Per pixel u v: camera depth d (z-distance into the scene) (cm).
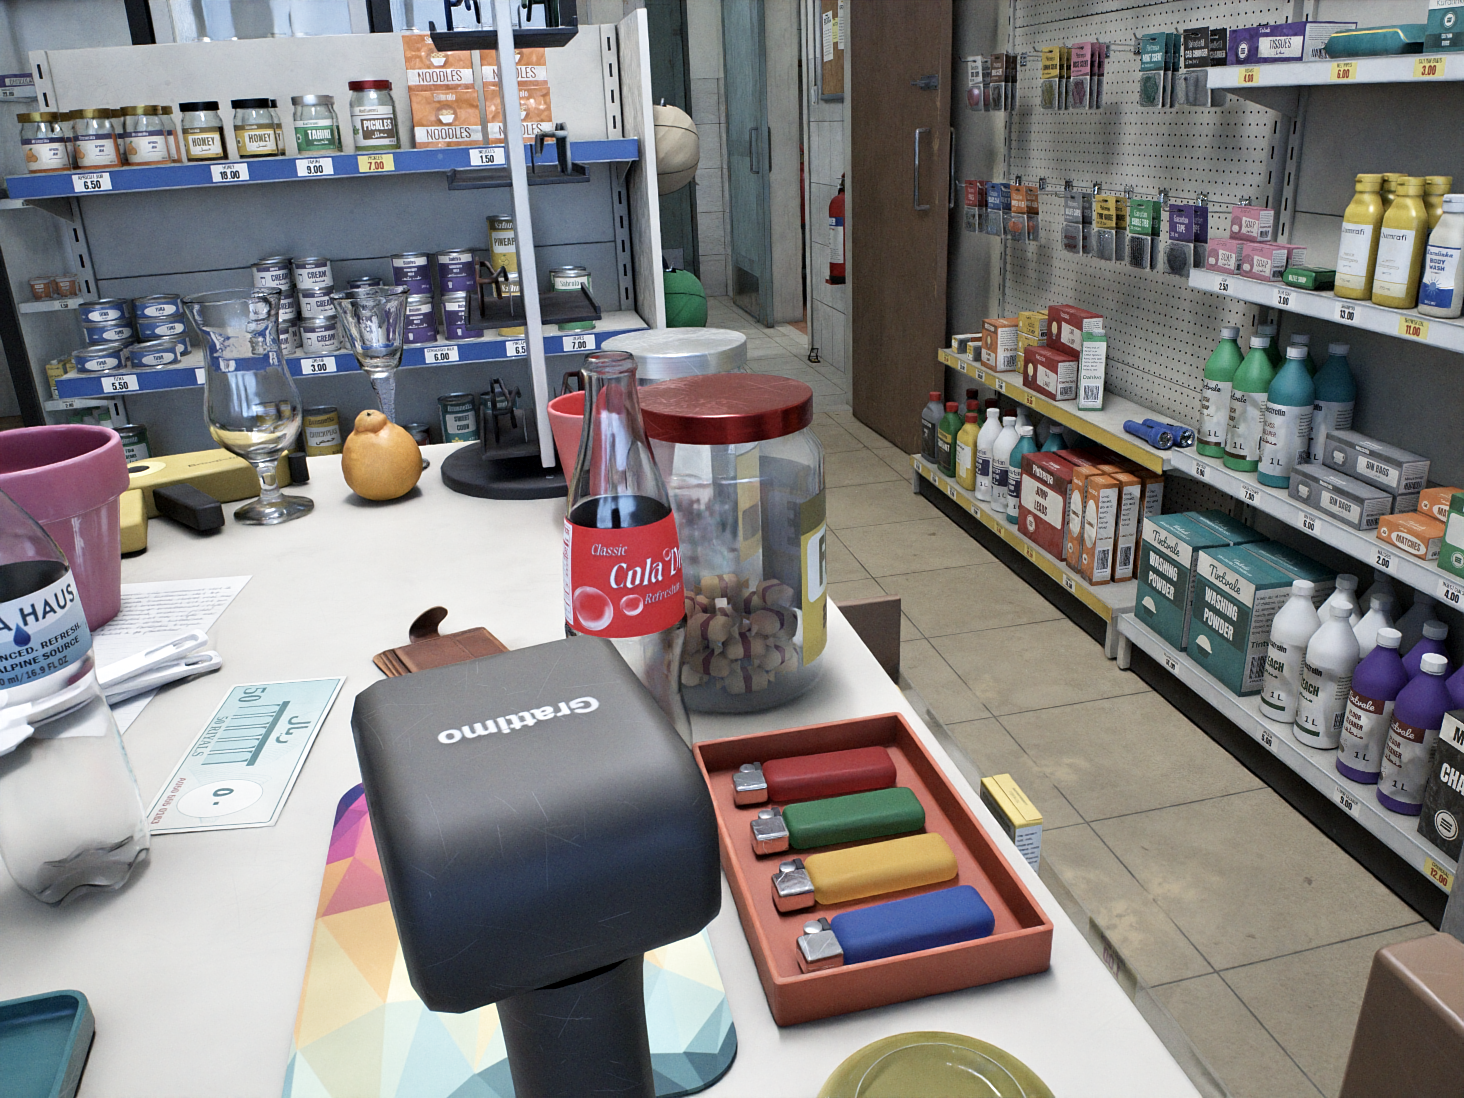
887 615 103.9
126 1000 41.8
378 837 21.5
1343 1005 155.8
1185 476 245.2
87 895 47.9
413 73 196.3
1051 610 284.8
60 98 199.8
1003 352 322.0
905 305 399.7
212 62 203.6
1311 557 227.7
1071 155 302.7
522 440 100.5
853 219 439.2
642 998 23.8
